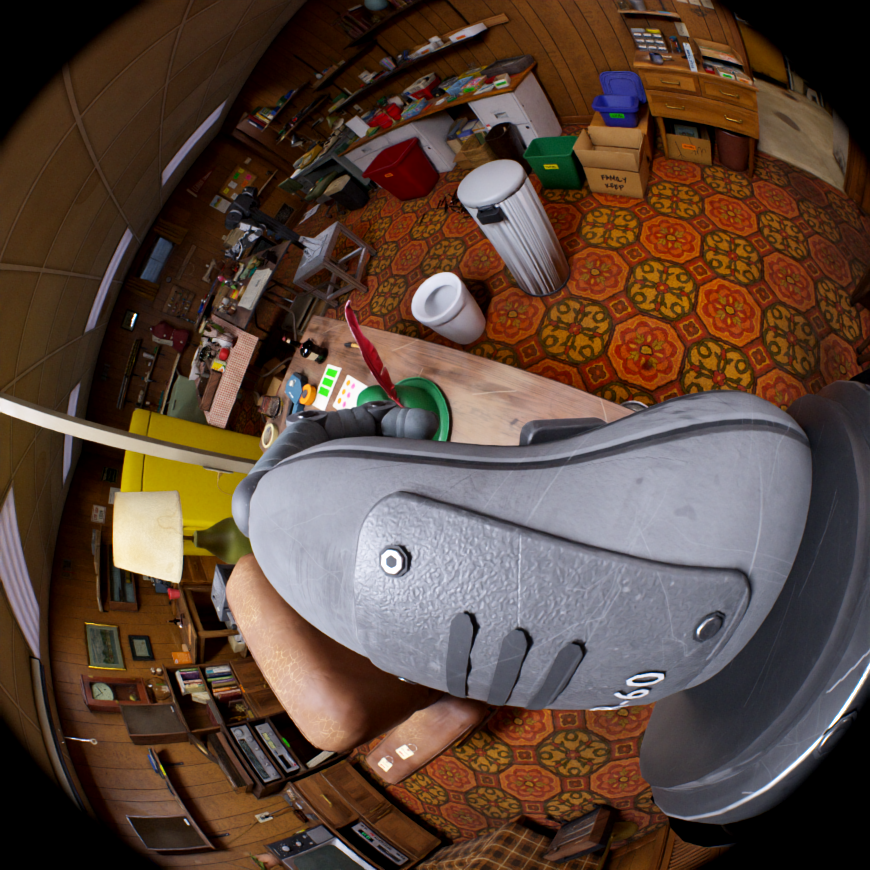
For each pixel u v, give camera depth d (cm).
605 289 121.1
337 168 300.8
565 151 127.0
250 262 227.8
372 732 37.4
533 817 63.6
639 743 61.1
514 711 99.0
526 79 105.9
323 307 257.7
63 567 130.4
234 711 146.8
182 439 166.1
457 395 67.0
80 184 43.6
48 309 74.9
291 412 104.0
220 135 251.6
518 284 148.4
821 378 51.3
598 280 123.8
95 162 43.3
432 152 194.3
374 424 9.9
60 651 64.8
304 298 279.0
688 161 92.3
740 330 80.1
